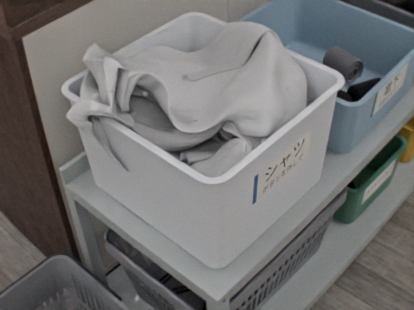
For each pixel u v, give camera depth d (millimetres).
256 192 1052
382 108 1368
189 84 1228
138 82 1093
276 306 1473
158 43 1283
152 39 1265
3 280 1733
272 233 1169
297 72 1135
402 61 1323
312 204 1221
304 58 1172
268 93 1046
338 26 1573
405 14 1450
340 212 1640
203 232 1042
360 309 1613
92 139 1161
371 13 1492
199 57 1297
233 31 1228
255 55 1132
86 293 1407
